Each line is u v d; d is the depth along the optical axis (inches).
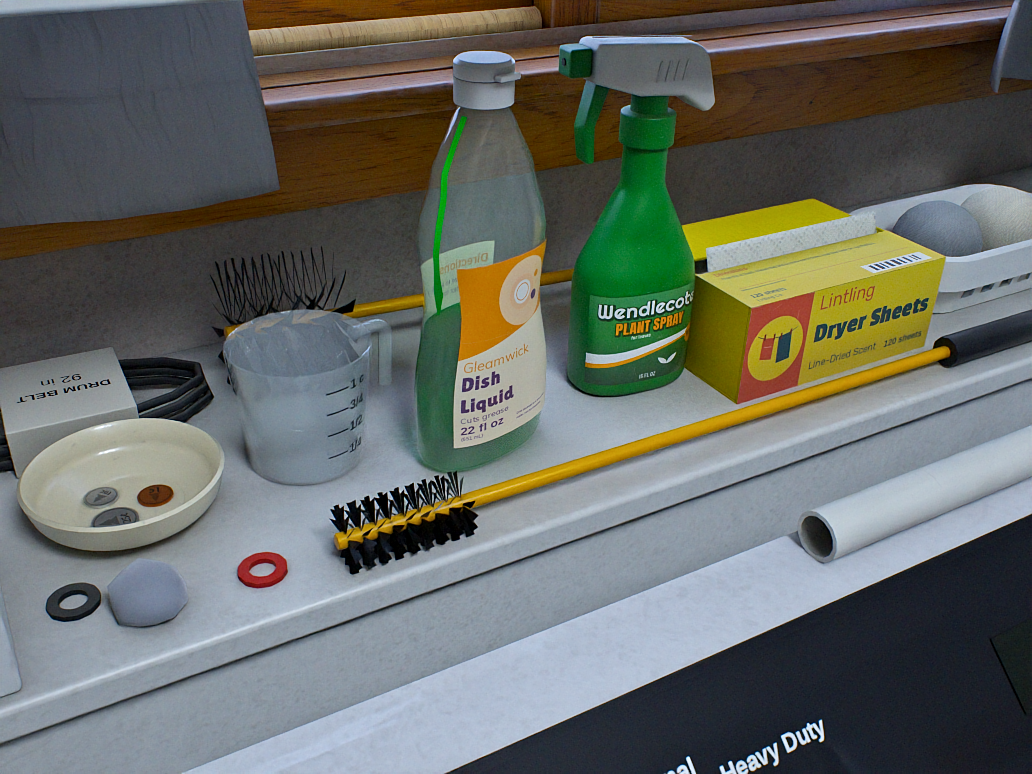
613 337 25.93
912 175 40.93
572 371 27.09
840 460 27.36
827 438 26.06
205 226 26.93
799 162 37.46
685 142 33.66
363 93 26.43
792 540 16.45
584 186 33.11
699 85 24.05
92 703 18.41
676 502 24.18
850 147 38.45
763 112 34.77
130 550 21.24
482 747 12.80
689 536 25.54
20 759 18.56
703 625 14.74
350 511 21.04
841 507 15.88
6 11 13.22
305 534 21.82
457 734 12.96
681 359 27.34
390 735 12.92
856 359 28.50
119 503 22.26
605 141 32.05
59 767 19.08
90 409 23.56
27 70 21.94
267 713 21.09
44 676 18.25
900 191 41.00
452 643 22.95
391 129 28.28
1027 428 18.05
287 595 20.19
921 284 28.45
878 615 15.27
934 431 29.06
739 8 34.78
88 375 24.86
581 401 26.75
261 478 23.50
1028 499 17.56
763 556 16.09
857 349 28.32
